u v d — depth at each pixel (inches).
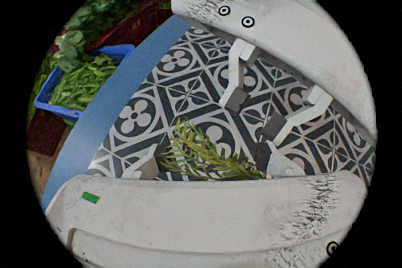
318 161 11.95
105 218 2.48
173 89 15.48
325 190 2.64
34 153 43.09
